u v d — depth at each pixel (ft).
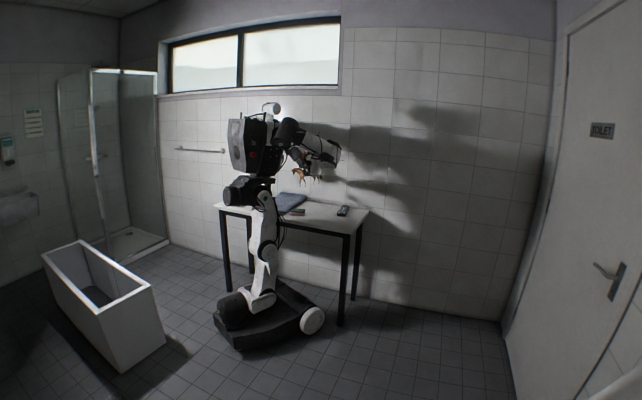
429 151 6.313
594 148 3.353
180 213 9.705
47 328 5.055
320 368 5.401
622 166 2.628
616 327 2.233
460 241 6.570
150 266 8.609
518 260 6.146
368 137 6.727
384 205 7.025
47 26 6.137
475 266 6.579
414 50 5.819
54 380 3.835
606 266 2.754
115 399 3.921
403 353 5.826
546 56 4.813
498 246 6.256
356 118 6.705
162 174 9.570
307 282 8.458
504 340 5.987
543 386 3.533
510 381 4.782
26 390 3.360
